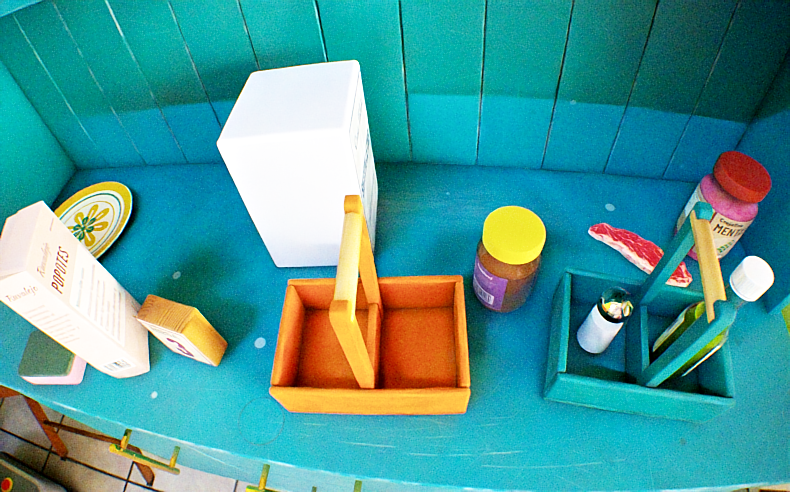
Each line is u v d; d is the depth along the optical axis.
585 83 0.464
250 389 0.430
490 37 0.439
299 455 0.385
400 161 0.613
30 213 0.321
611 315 0.352
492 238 0.384
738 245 0.478
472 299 0.473
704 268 0.264
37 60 0.505
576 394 0.365
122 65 0.513
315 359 0.438
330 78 0.406
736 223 0.400
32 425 1.277
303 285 0.432
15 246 0.294
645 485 0.333
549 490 0.345
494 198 0.560
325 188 0.407
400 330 0.451
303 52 0.484
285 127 0.362
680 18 0.372
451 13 0.423
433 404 0.371
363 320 0.461
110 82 0.538
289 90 0.400
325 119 0.363
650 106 0.469
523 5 0.402
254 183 0.402
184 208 0.605
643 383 0.339
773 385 0.365
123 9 0.442
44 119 0.606
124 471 1.179
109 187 0.642
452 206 0.557
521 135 0.544
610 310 0.351
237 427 0.405
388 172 0.606
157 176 0.660
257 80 0.421
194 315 0.394
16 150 0.565
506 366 0.423
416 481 0.363
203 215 0.591
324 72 0.415
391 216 0.556
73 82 0.540
